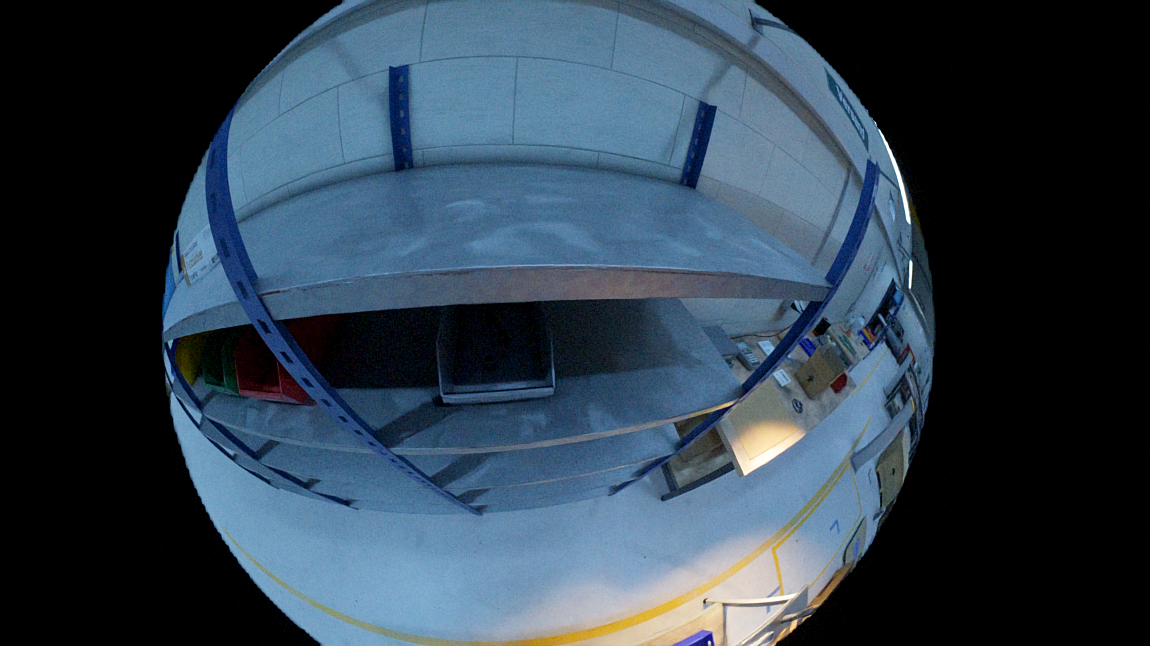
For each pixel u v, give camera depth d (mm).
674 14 275
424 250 196
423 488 653
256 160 317
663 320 746
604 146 607
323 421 401
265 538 614
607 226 269
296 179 447
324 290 162
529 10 295
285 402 401
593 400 525
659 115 543
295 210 337
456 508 1235
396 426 432
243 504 681
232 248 98
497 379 537
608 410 509
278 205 425
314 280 157
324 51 188
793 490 1338
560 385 546
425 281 180
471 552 1134
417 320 652
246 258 135
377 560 950
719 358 645
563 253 207
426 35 297
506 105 494
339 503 1011
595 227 262
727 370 613
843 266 269
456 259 187
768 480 1460
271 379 427
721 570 998
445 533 1194
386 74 348
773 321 1437
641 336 684
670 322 742
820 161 585
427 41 313
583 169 599
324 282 157
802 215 818
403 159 530
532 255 199
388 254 189
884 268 1373
